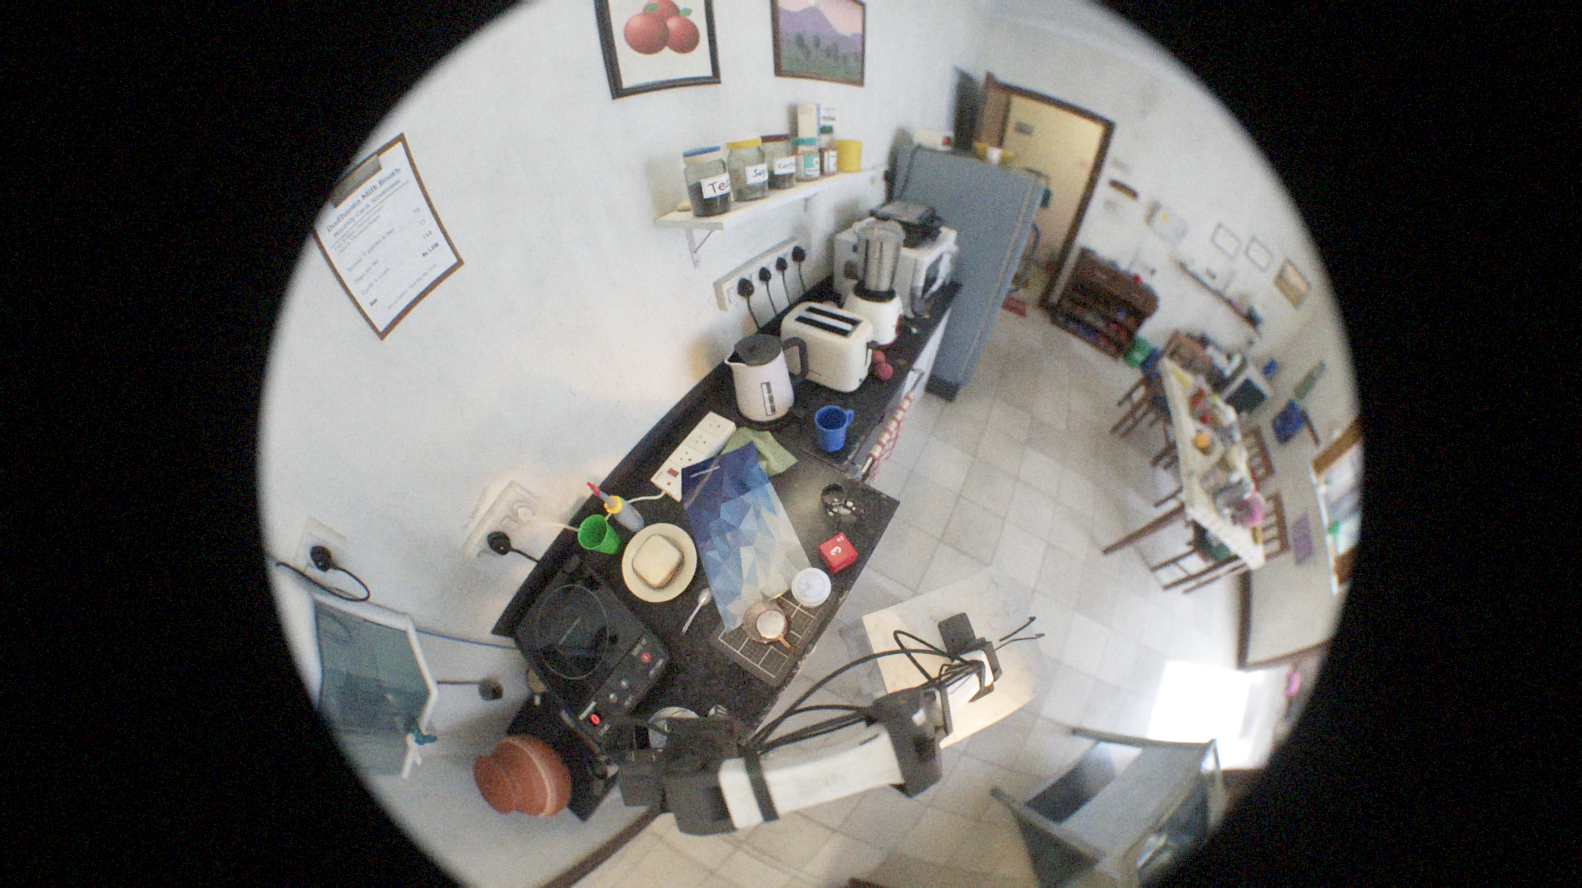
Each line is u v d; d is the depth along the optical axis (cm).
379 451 22.9
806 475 81.2
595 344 55.6
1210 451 87.3
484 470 43.6
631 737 30.5
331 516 14.8
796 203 81.7
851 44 46.9
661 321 67.6
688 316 74.0
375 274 13.2
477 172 18.7
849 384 90.8
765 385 76.6
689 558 69.1
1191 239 117.5
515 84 12.6
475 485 42.5
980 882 58.6
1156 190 112.8
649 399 76.6
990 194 95.5
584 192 35.6
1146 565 137.7
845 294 110.0
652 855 72.4
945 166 95.5
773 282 95.1
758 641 52.8
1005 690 53.6
